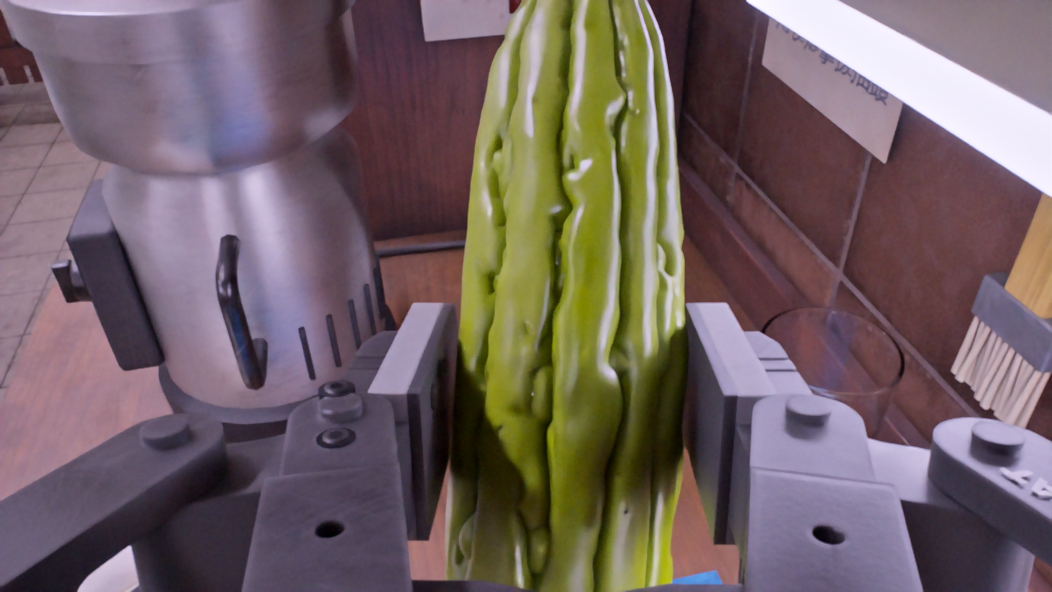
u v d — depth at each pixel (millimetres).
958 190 397
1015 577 84
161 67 358
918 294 439
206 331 457
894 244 453
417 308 130
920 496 85
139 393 557
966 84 126
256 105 382
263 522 65
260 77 377
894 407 463
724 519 105
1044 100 100
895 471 89
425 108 658
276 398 489
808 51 500
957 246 404
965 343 348
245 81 374
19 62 3079
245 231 421
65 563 71
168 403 548
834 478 70
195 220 415
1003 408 333
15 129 3011
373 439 88
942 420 434
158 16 341
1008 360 325
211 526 87
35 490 79
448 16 584
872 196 467
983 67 109
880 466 90
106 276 457
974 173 385
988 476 79
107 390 560
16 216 2481
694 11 666
